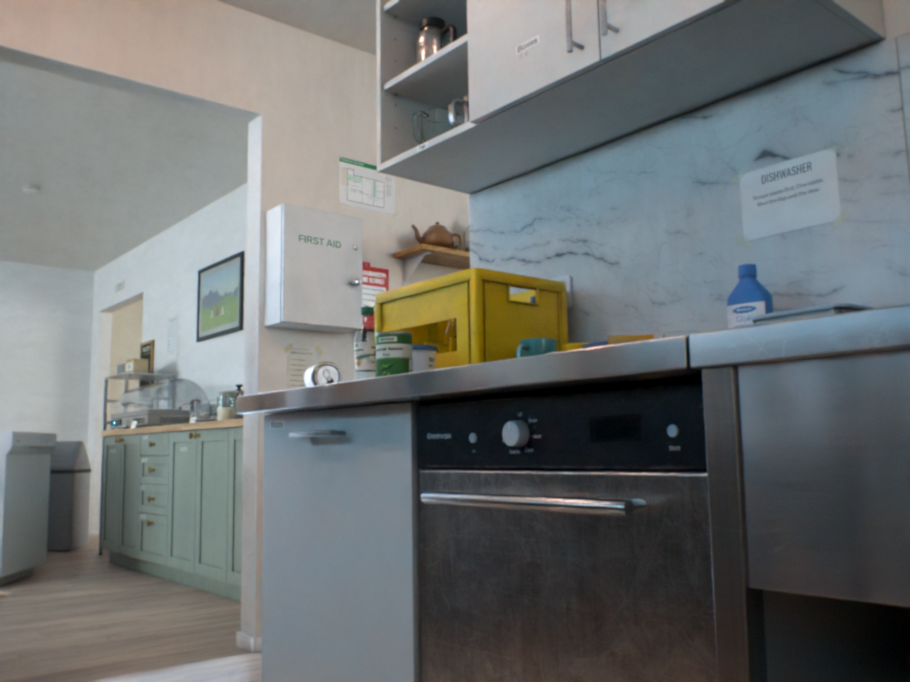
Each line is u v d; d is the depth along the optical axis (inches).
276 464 72.67
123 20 117.08
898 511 30.82
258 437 123.59
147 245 268.84
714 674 38.70
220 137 182.38
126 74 116.55
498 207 90.43
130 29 117.61
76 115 168.83
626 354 40.32
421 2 86.85
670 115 72.87
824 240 61.73
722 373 36.69
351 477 63.26
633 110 71.68
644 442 42.58
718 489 36.44
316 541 66.59
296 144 133.38
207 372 224.31
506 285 73.93
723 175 68.86
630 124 74.80
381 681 58.48
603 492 44.63
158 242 261.04
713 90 67.82
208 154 192.62
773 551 34.57
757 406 35.61
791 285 63.53
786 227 64.11
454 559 53.76
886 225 58.27
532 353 68.06
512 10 70.52
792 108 64.43
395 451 59.08
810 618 42.43
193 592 171.80
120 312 317.56
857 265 59.68
